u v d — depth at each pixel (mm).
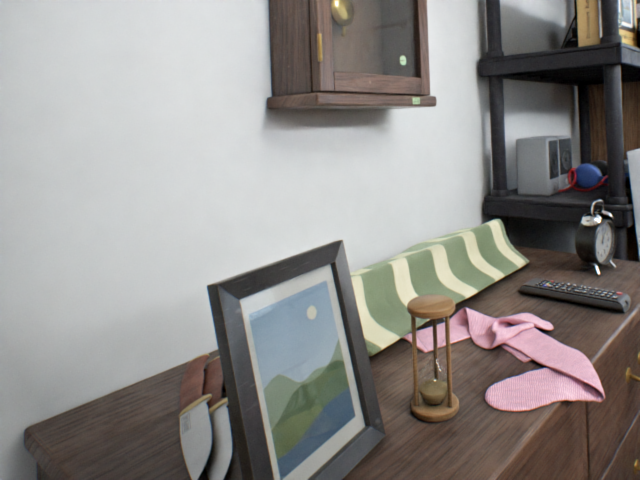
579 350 717
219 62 804
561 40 1941
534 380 631
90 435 557
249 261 835
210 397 595
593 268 1101
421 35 1022
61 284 626
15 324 589
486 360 697
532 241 1682
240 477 481
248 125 842
